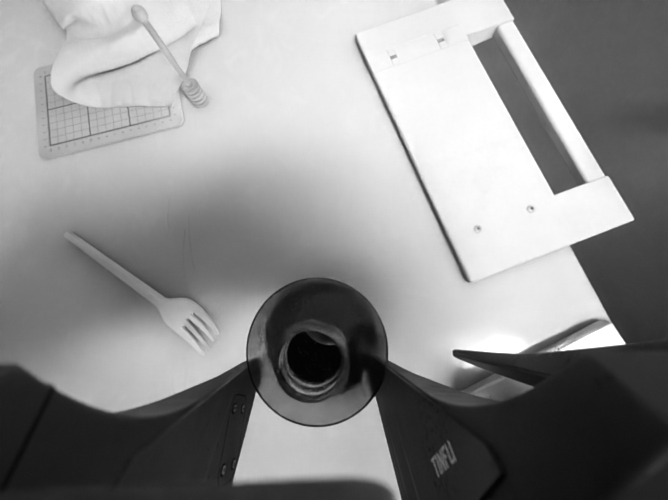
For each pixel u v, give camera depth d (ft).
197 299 0.961
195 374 0.918
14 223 1.034
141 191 1.039
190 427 0.218
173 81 1.086
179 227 1.009
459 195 0.964
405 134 1.011
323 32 1.134
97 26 1.110
